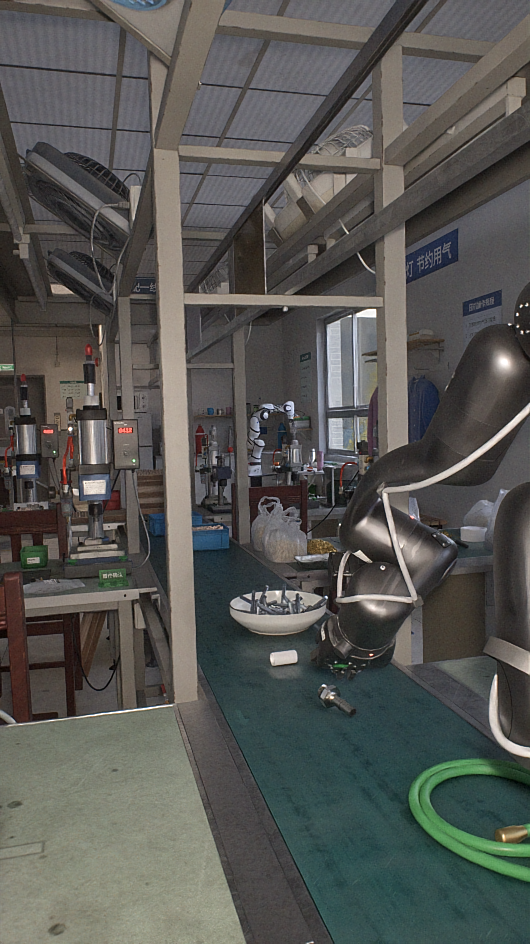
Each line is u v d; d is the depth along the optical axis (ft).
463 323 16.795
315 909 2.255
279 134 12.965
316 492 28.260
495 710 1.646
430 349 17.711
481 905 2.255
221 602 6.190
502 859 2.486
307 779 3.081
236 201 16.811
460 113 3.723
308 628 5.336
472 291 16.385
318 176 5.871
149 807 2.891
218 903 2.300
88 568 7.376
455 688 4.061
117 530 12.755
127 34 9.529
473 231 16.232
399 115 4.453
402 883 2.373
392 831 2.674
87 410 7.564
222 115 12.106
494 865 2.406
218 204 17.015
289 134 12.977
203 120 12.273
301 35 4.299
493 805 2.833
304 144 3.891
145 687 9.038
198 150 4.174
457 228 16.871
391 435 4.559
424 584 2.598
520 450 14.842
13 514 9.242
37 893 2.375
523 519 1.564
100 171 6.852
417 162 6.470
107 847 2.624
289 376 31.247
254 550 8.665
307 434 29.075
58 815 2.851
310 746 3.394
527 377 2.144
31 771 3.225
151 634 6.120
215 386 31.458
